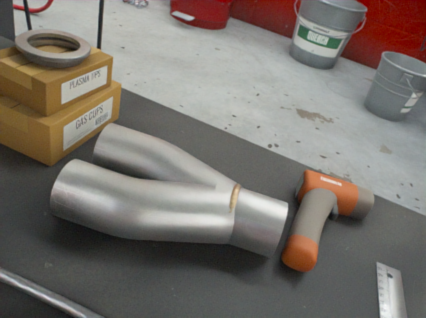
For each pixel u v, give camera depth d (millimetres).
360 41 1820
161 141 461
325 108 1350
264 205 406
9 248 368
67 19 1448
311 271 434
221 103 1196
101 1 849
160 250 408
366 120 1351
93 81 499
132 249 401
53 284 349
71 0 1626
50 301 328
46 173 460
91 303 343
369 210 510
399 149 1230
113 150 445
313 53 1622
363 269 456
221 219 394
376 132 1291
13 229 386
